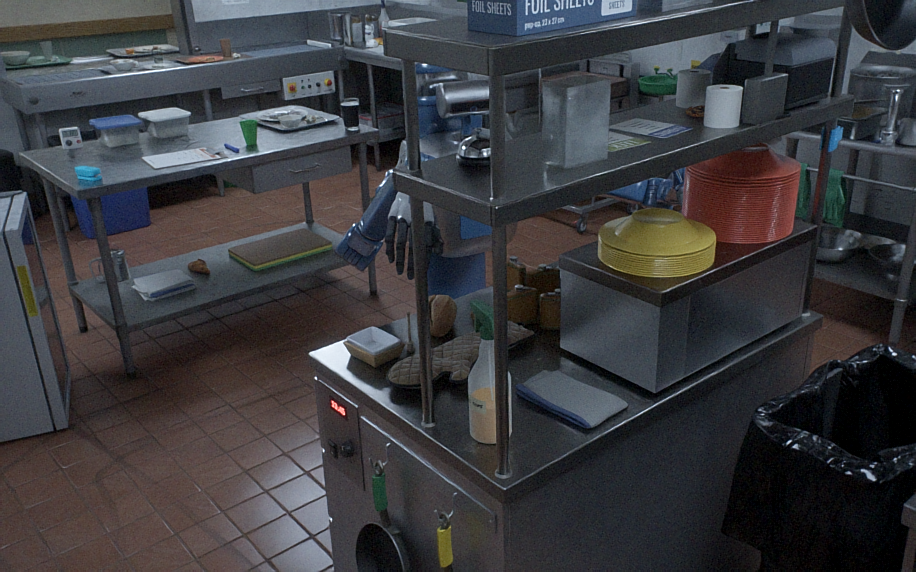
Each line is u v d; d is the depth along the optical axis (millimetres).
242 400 3719
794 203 2088
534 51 1390
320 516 3005
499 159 1435
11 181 5642
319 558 2816
